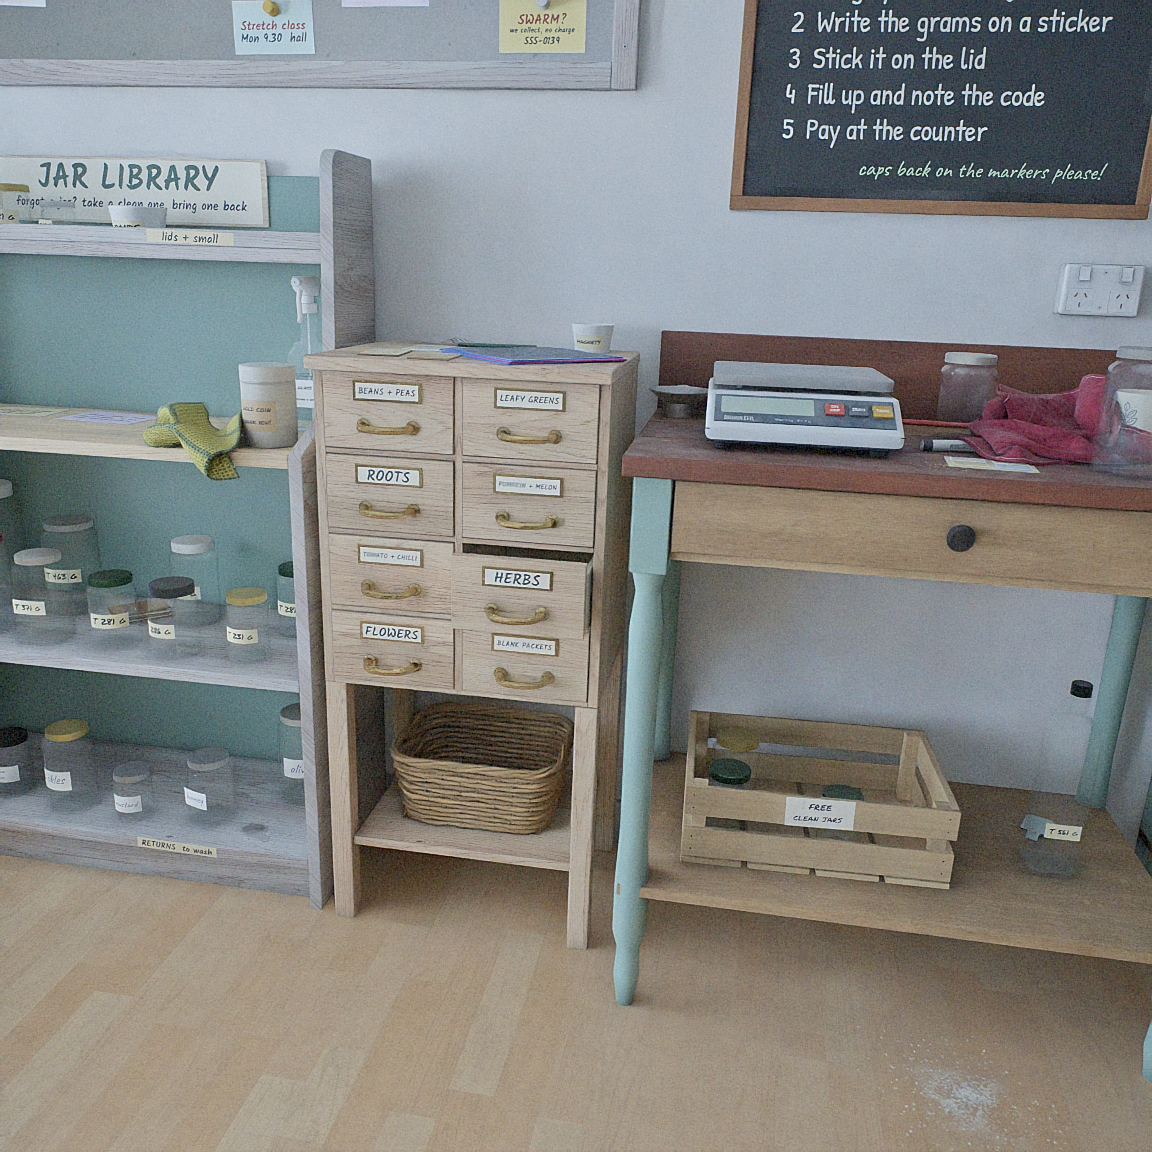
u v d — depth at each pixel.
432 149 1.699
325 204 1.567
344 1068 1.418
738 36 1.573
